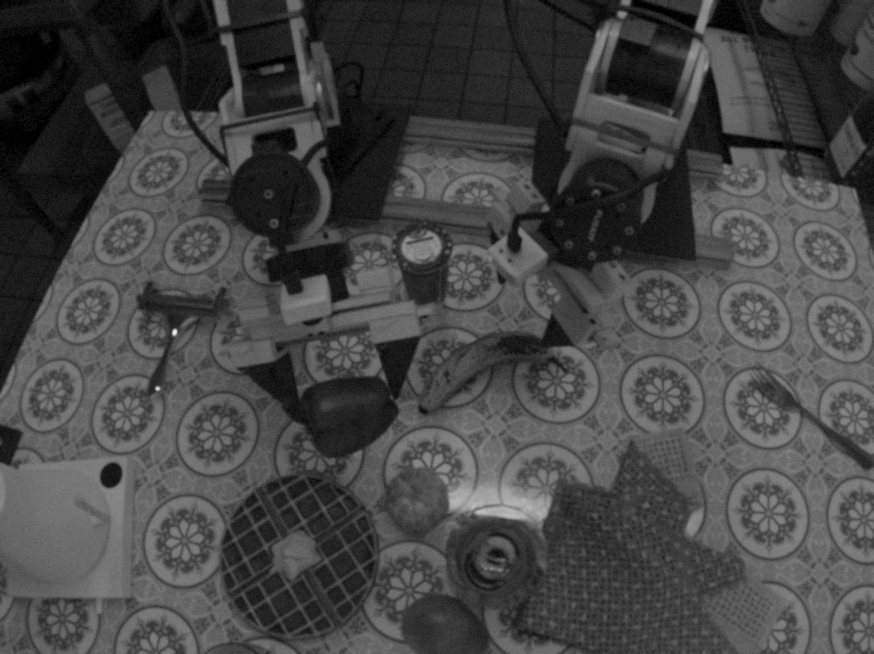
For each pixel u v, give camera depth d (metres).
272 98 0.441
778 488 0.593
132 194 0.817
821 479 0.595
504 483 0.607
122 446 0.628
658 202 0.742
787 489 0.592
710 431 0.628
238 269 0.745
